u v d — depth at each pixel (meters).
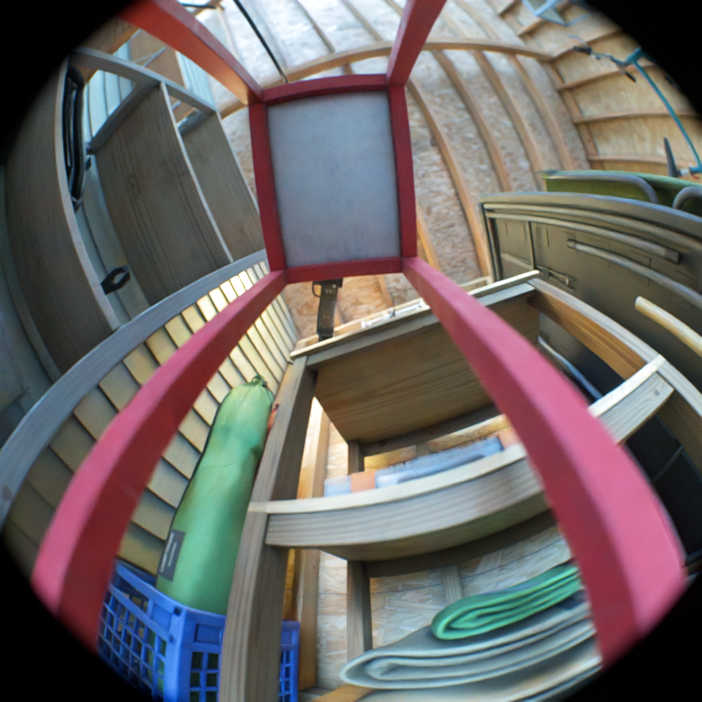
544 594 0.112
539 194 0.415
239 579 0.168
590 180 0.291
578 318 0.338
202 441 0.690
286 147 0.357
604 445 0.066
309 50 0.991
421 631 0.180
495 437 0.708
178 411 0.148
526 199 0.475
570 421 0.084
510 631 0.094
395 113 0.304
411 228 0.419
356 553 0.372
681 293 0.127
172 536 0.246
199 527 0.273
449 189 1.484
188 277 0.570
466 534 0.347
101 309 0.196
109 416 0.386
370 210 0.430
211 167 0.698
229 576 0.245
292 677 0.135
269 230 0.413
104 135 0.258
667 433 0.177
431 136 1.330
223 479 0.372
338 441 0.971
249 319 0.294
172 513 0.448
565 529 0.061
